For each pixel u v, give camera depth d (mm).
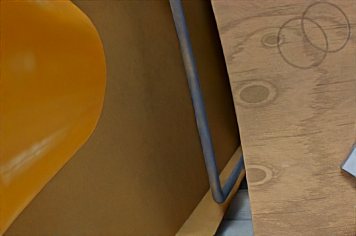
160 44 651
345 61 269
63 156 79
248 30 316
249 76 331
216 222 612
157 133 588
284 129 328
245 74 333
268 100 328
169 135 637
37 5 50
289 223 354
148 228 497
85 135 100
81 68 78
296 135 322
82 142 102
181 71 747
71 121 75
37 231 260
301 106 310
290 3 281
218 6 323
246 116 347
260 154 351
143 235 476
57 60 61
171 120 656
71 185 340
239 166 734
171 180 615
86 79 83
